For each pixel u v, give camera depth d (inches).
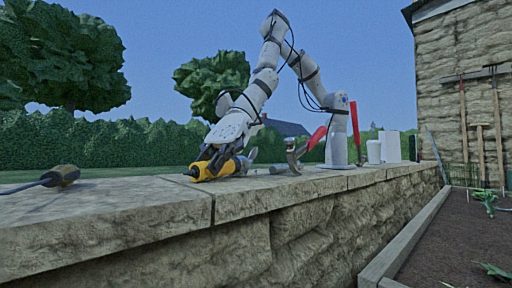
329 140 34.82
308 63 32.56
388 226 36.98
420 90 99.88
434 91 96.21
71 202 9.83
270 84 23.49
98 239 8.33
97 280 9.14
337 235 24.02
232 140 17.50
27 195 11.19
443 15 95.91
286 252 18.43
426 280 19.55
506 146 79.09
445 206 47.78
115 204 9.54
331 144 34.48
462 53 89.88
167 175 20.74
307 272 19.56
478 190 61.23
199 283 11.88
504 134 79.37
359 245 27.60
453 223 36.48
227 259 13.70
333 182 22.43
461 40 90.72
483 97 84.43
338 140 34.01
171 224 10.34
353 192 28.25
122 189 13.35
